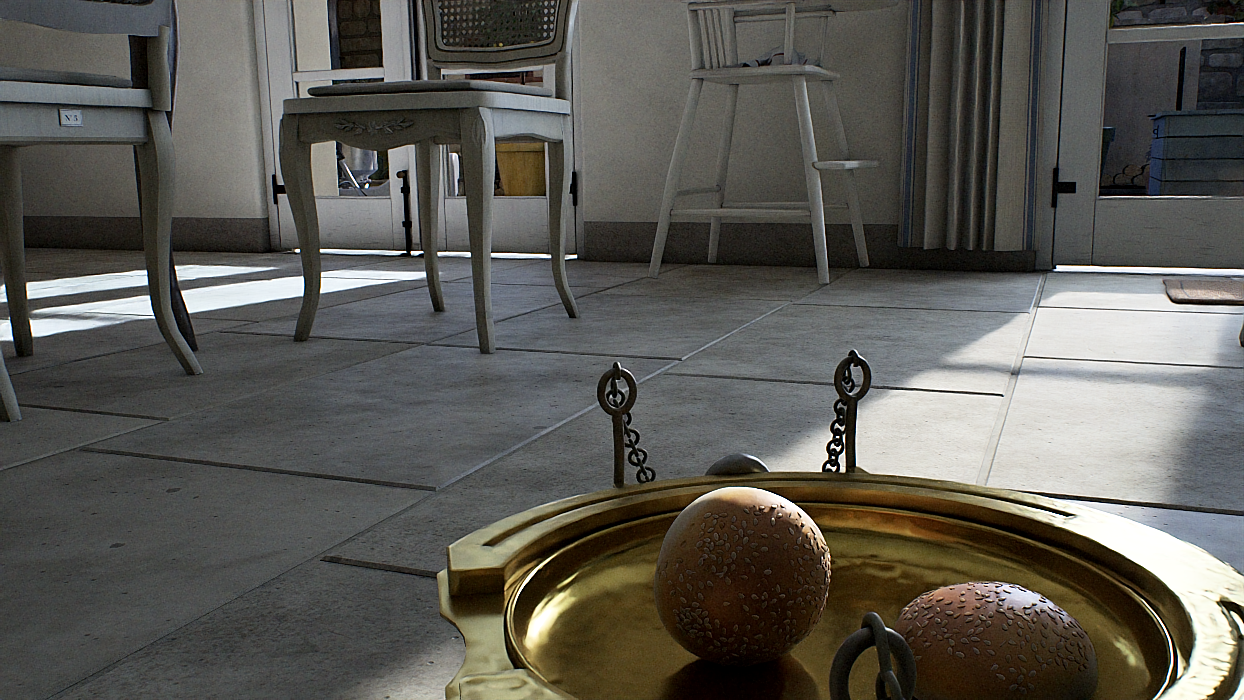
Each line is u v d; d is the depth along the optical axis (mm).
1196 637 425
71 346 2103
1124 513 1057
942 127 3069
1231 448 1278
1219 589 471
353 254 4016
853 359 660
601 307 2529
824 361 1842
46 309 2636
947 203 3132
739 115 3357
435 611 852
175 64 1939
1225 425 1383
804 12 3058
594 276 3174
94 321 2428
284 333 2222
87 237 4449
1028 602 445
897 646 285
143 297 2839
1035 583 547
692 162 3439
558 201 2282
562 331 2194
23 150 4498
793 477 641
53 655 787
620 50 3464
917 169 3128
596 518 582
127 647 799
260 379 1765
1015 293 2667
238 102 4052
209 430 1436
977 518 587
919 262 3232
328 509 1105
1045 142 3092
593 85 3518
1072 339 2018
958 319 2273
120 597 890
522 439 1367
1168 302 2470
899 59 3154
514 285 2982
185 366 1807
